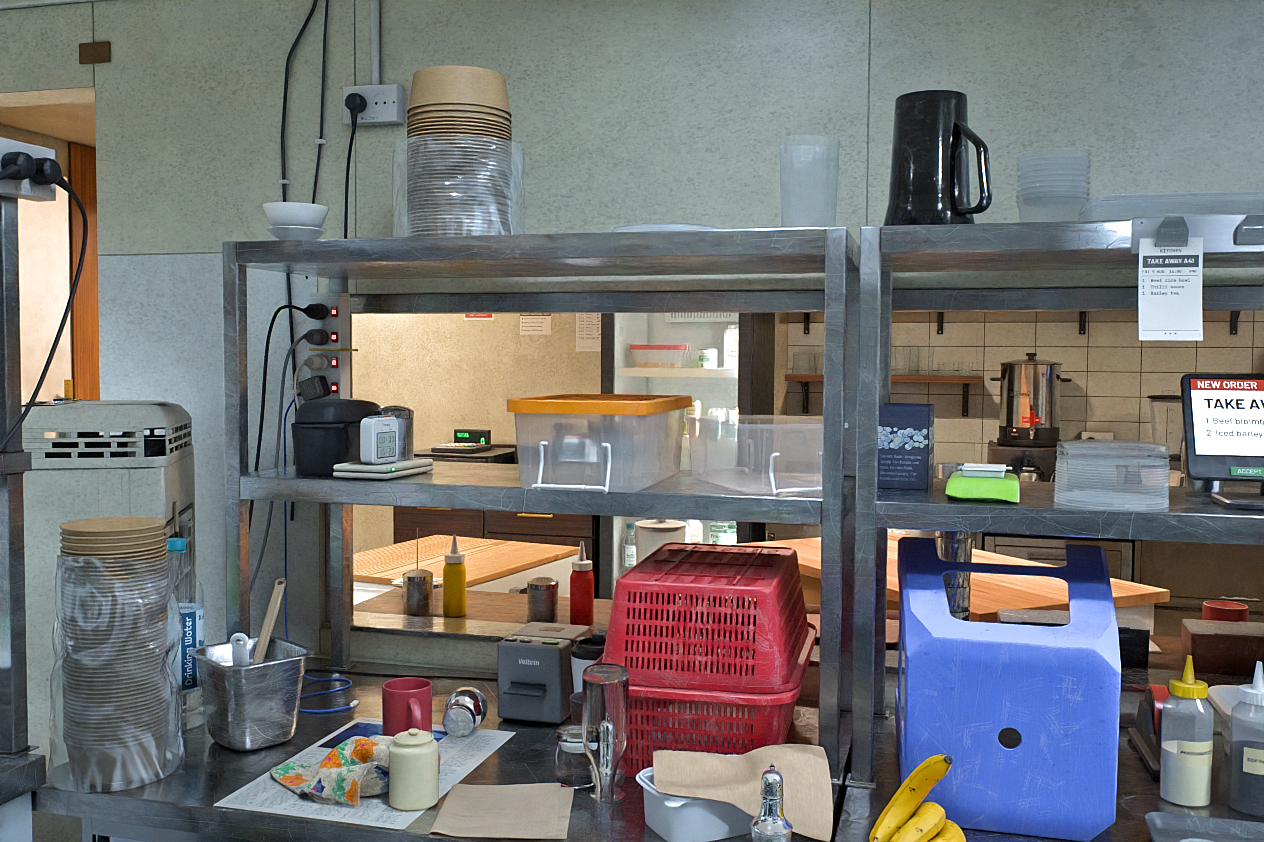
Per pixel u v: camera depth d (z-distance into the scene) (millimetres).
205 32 2442
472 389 5340
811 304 2148
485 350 5314
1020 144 2016
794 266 1922
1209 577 3994
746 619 1696
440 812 1577
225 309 1970
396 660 2389
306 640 2444
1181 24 1939
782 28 2117
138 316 2519
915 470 1843
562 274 2141
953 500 1706
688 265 1916
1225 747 1866
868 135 2088
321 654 2435
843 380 1697
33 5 2545
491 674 2306
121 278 2526
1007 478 1710
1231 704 1896
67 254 3715
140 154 2499
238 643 1806
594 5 2211
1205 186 1940
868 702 1707
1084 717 1497
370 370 5476
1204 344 4494
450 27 2292
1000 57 2018
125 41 2496
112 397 2547
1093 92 1980
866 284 1680
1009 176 2023
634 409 1745
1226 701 1895
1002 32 2016
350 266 1987
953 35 2038
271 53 2402
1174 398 4293
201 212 2465
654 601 1730
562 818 1579
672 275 2194
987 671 1524
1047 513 1628
